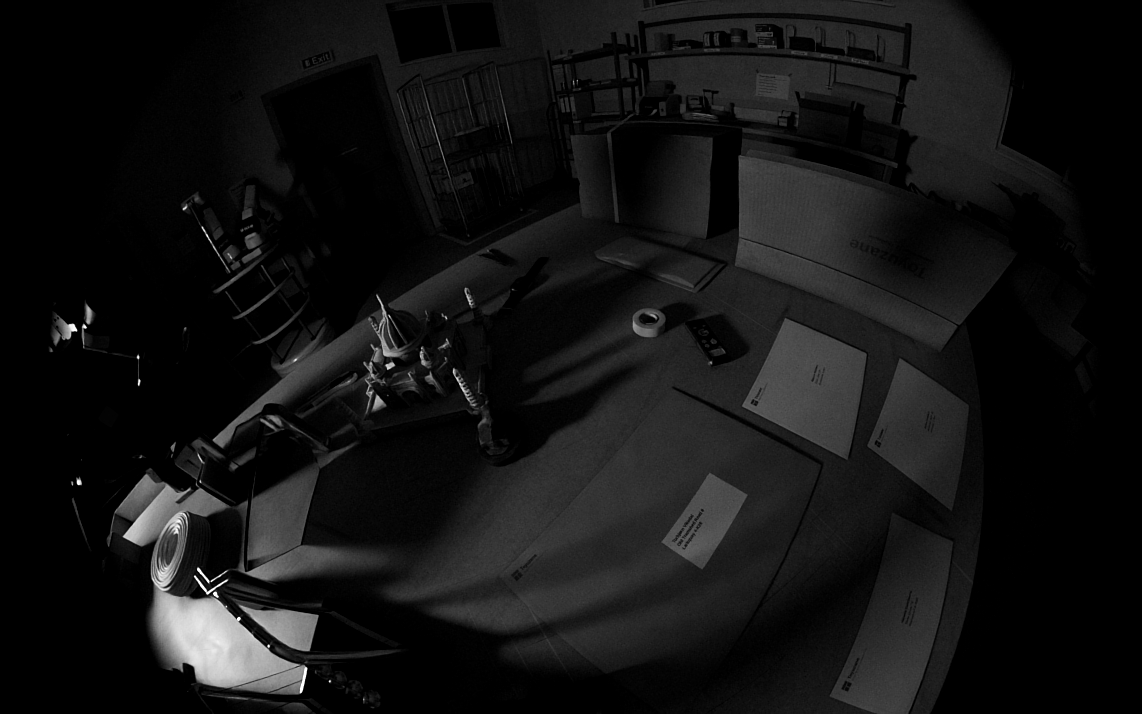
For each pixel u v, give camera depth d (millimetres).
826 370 407
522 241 863
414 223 3297
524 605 258
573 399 444
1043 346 945
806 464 316
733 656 194
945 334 357
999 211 986
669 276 623
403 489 365
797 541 259
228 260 1304
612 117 2788
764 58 1712
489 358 504
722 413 389
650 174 710
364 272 2972
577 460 375
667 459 356
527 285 659
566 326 561
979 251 231
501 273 740
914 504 238
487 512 337
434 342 474
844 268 460
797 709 137
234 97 1174
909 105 1155
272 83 1376
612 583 264
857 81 1336
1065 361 768
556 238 844
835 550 239
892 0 711
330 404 497
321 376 562
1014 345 1060
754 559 256
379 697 148
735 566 255
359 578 275
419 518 335
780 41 1522
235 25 801
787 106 1874
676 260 659
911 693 96
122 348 183
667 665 199
